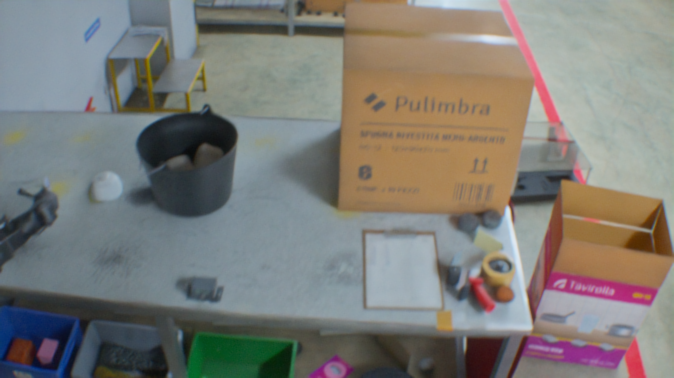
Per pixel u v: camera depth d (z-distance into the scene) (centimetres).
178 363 195.0
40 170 224.6
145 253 192.9
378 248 196.5
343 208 209.3
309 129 246.9
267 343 245.1
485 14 212.2
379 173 199.9
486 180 200.2
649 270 229.7
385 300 180.1
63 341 258.0
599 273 237.6
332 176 224.4
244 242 198.0
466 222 200.5
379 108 185.2
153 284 183.1
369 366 256.2
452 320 175.0
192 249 195.0
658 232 250.8
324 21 513.6
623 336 255.9
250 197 214.8
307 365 256.1
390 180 201.5
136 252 193.0
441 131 189.4
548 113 441.6
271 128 247.0
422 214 209.7
